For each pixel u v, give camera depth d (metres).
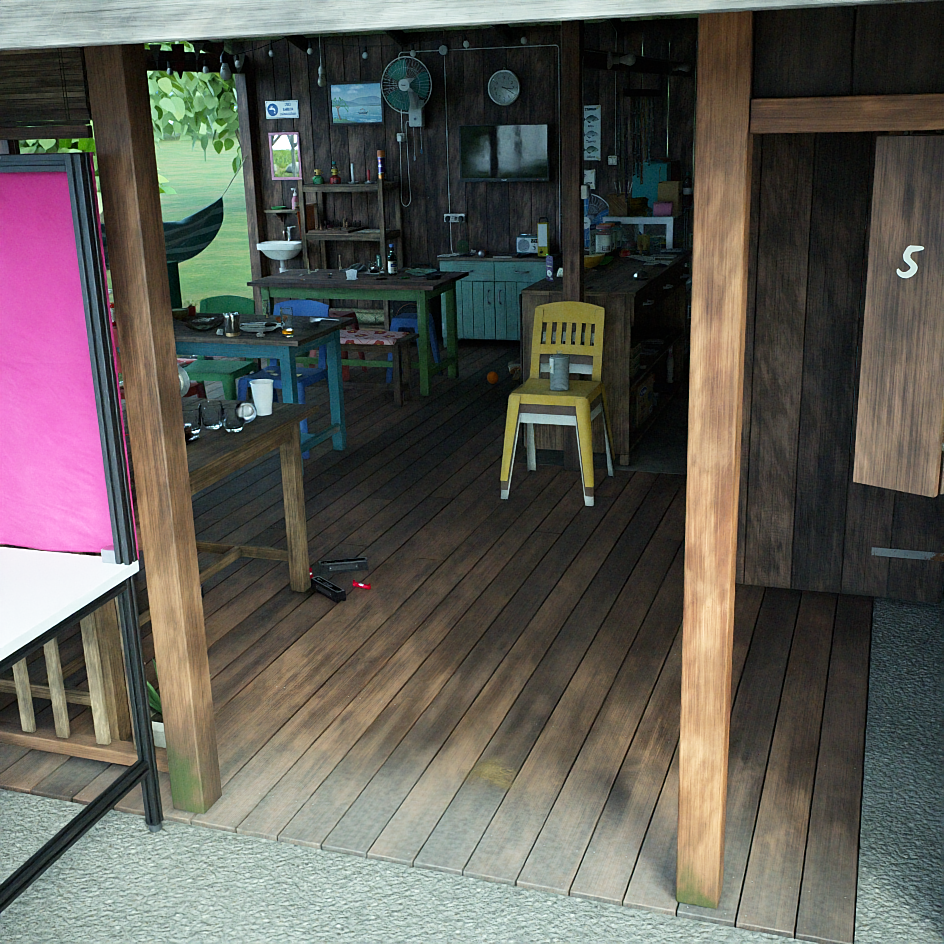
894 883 2.889
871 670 3.965
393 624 4.431
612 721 3.689
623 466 6.273
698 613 2.609
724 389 2.447
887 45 2.203
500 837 3.120
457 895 2.893
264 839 3.140
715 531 2.542
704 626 2.613
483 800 3.289
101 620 3.514
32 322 2.893
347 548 5.216
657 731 3.622
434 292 7.923
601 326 5.852
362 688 3.951
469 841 3.107
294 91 9.695
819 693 3.824
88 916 2.857
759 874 2.939
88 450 2.972
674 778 3.369
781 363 4.367
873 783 3.313
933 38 2.175
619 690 3.883
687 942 2.708
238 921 2.823
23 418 2.978
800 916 2.784
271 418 4.451
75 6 1.702
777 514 4.537
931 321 2.279
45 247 2.828
